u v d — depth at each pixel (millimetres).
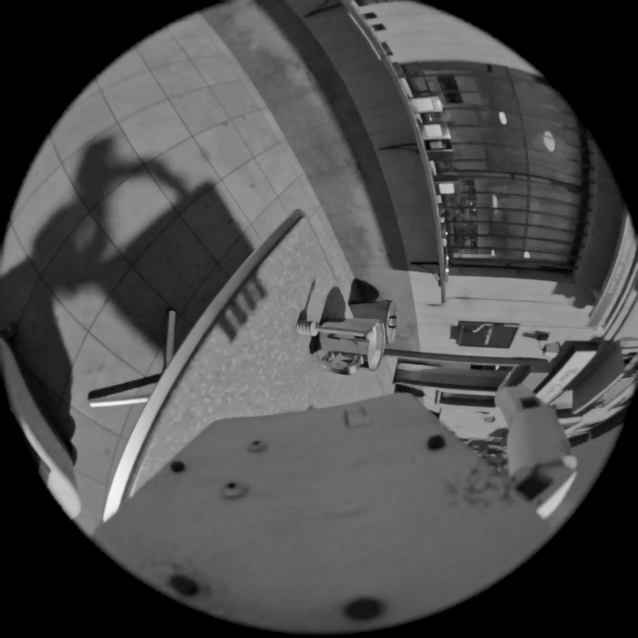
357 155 1249
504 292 1589
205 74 611
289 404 319
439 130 763
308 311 352
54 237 310
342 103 957
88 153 323
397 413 64
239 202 1054
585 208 577
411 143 1042
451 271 1774
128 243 608
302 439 60
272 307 286
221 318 224
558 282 1150
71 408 367
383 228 1669
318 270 370
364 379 573
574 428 3240
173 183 725
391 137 1060
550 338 1631
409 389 4204
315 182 1537
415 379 3785
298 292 329
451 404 4243
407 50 493
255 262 270
